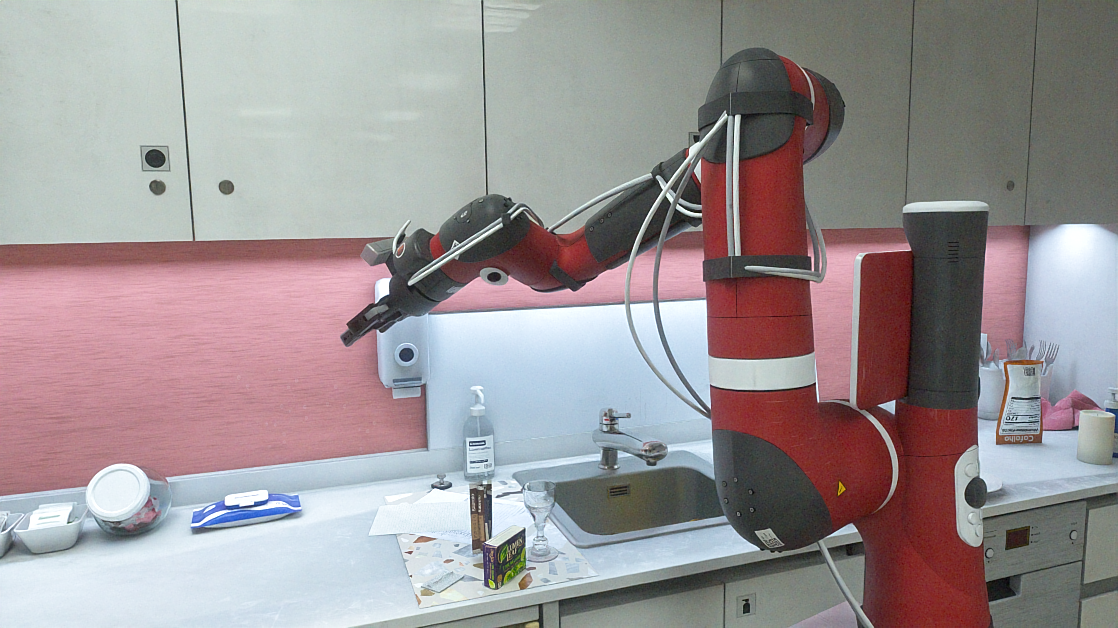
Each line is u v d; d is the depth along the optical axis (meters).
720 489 0.760
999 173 1.779
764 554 1.300
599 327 1.808
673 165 0.935
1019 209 1.813
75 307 1.444
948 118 1.708
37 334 1.428
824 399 2.083
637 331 1.844
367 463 1.651
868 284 0.735
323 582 1.200
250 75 1.210
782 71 0.717
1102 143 1.885
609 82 1.420
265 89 1.219
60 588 1.193
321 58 1.243
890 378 0.773
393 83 1.286
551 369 1.778
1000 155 1.774
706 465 1.745
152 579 1.219
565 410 1.802
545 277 1.045
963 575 0.781
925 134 1.691
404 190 1.312
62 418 1.457
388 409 1.672
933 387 0.774
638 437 1.597
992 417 2.102
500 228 0.967
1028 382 1.831
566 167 1.409
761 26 1.518
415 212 1.323
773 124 0.702
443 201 1.338
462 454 1.723
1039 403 1.853
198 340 1.525
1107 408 1.773
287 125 1.237
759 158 0.705
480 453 1.656
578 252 1.038
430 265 0.953
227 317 1.538
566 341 1.783
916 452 0.791
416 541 1.349
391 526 1.415
